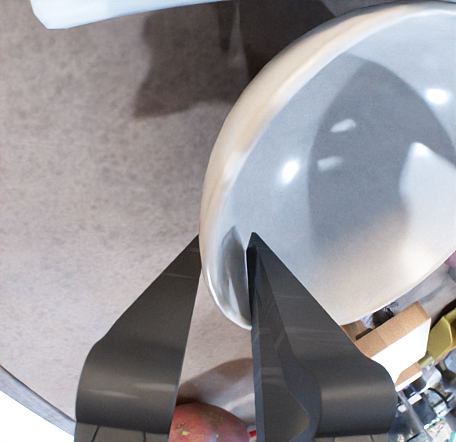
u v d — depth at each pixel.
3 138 0.113
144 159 0.139
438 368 0.531
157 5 0.069
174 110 0.131
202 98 0.131
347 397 0.072
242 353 0.270
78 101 0.116
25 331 0.176
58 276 0.161
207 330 0.232
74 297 0.173
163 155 0.141
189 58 0.120
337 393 0.073
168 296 0.099
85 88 0.114
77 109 0.117
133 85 0.119
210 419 0.263
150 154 0.139
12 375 0.198
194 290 0.103
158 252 0.173
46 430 0.381
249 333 0.253
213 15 0.113
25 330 0.176
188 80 0.125
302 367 0.082
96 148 0.129
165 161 0.143
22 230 0.139
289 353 0.091
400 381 0.300
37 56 0.101
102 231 0.154
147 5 0.069
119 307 0.189
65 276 0.162
